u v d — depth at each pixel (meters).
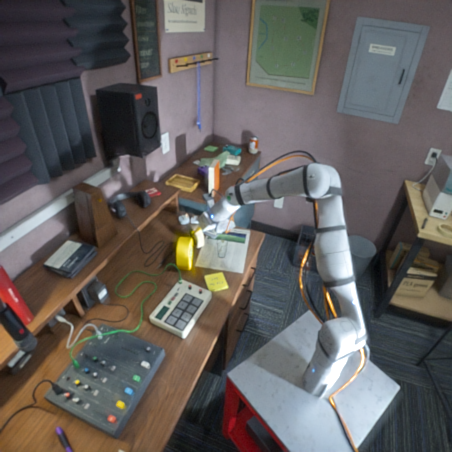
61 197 1.030
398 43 1.538
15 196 0.850
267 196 0.874
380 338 1.812
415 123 1.741
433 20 1.421
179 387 0.821
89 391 0.743
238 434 1.209
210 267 1.236
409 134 1.789
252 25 1.743
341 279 0.716
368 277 2.266
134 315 1.014
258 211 2.558
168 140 1.679
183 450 1.258
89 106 1.063
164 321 0.959
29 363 0.831
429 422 1.391
